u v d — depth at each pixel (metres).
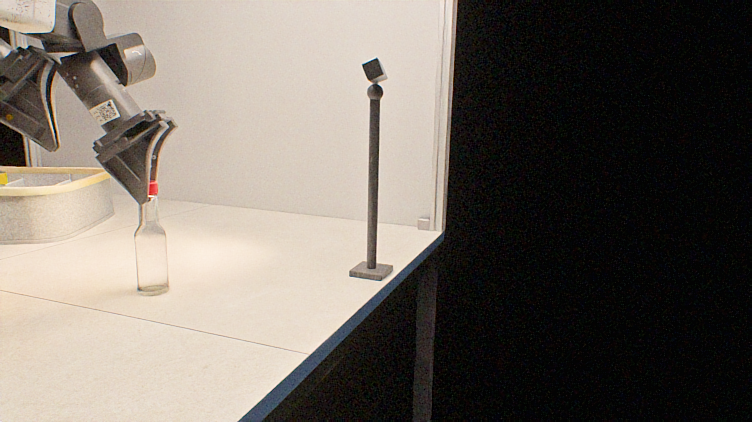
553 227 1.275
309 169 1.304
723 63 1.090
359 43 1.197
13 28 0.632
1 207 0.992
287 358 0.580
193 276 0.844
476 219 1.345
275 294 0.772
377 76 0.750
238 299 0.750
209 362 0.569
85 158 1.578
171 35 1.384
